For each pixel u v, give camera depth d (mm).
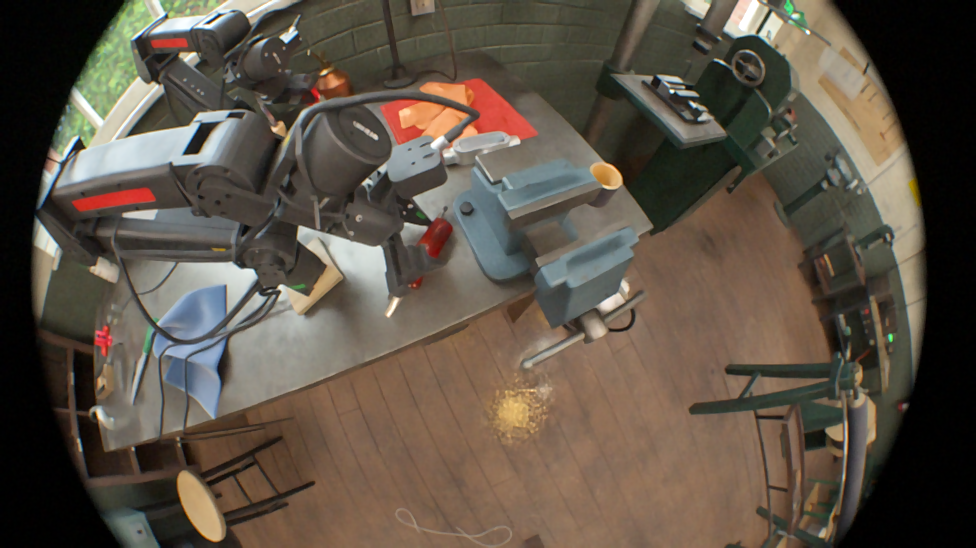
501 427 1049
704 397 1057
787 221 1537
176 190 94
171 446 664
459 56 557
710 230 1450
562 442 1020
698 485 860
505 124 440
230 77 193
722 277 1321
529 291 340
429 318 316
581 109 1006
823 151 865
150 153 69
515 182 230
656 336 1192
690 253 1374
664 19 553
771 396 581
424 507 896
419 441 1017
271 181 136
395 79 489
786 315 1216
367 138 149
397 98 137
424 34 494
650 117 481
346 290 326
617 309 269
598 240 212
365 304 320
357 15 369
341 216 188
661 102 482
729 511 731
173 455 647
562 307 228
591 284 208
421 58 561
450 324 315
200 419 236
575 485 938
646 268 1327
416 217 331
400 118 445
